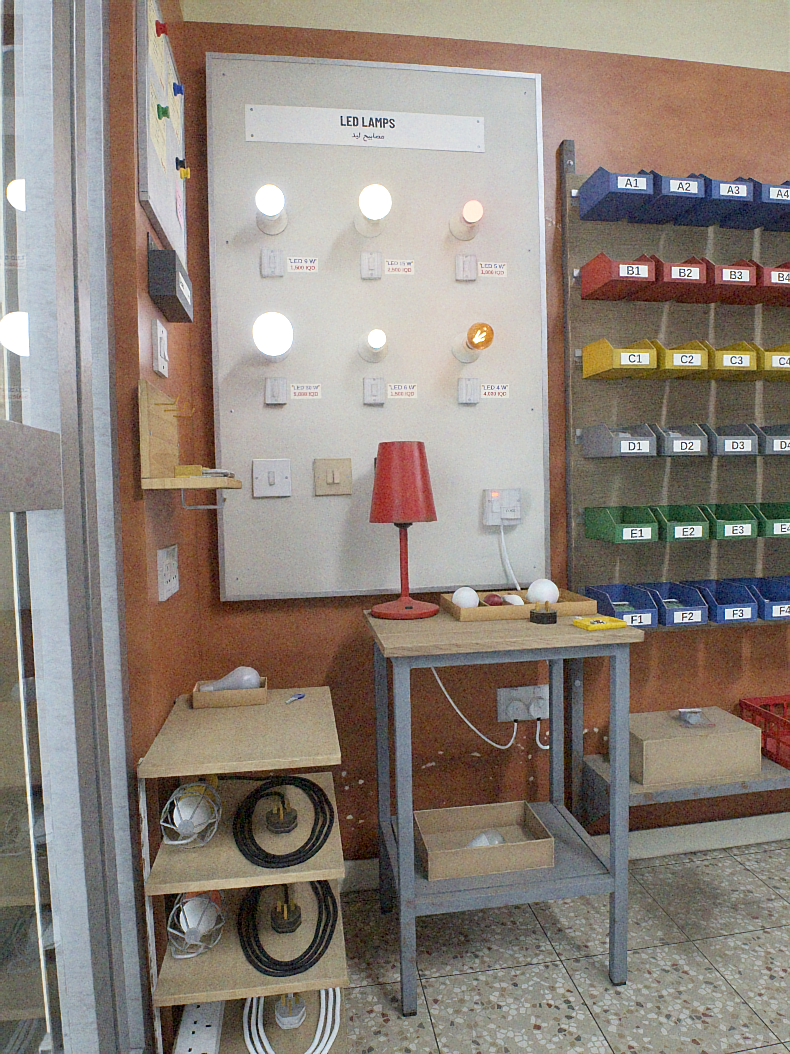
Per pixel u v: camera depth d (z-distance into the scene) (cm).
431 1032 123.8
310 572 161.8
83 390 88.7
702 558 176.4
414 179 161.4
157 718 111.3
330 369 160.4
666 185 152.1
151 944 97.2
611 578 172.9
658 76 173.9
